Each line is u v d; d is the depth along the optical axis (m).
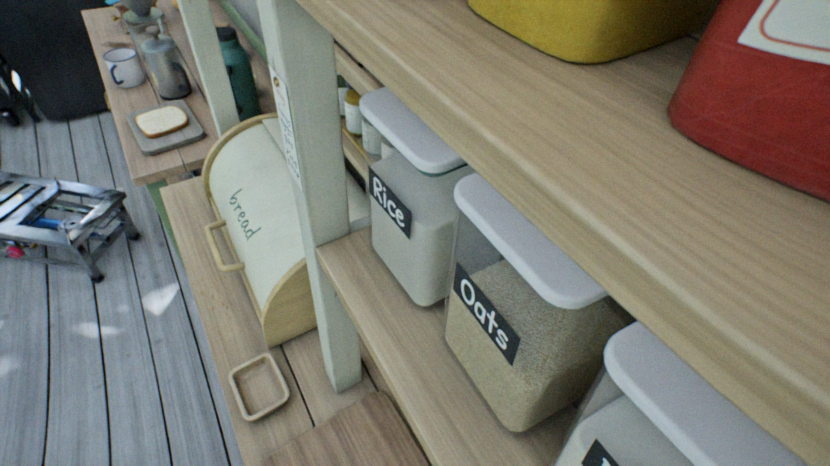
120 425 1.625
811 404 0.108
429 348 0.440
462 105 0.185
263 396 0.752
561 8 0.197
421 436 0.389
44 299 1.987
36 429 1.639
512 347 0.320
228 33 1.185
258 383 0.767
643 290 0.132
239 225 0.865
